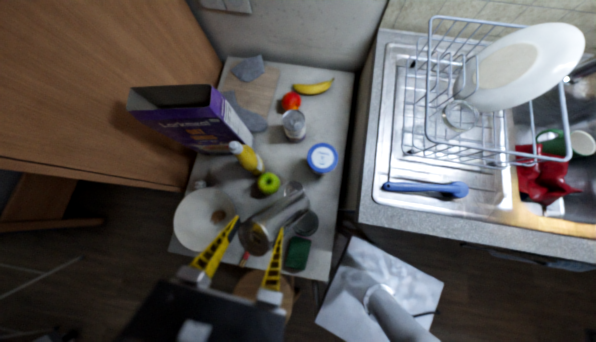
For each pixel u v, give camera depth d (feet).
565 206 1.864
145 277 4.063
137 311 0.498
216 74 2.471
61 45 1.020
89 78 1.163
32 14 0.906
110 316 3.906
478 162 1.504
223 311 0.527
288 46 2.185
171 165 1.949
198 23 2.002
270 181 1.829
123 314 3.912
